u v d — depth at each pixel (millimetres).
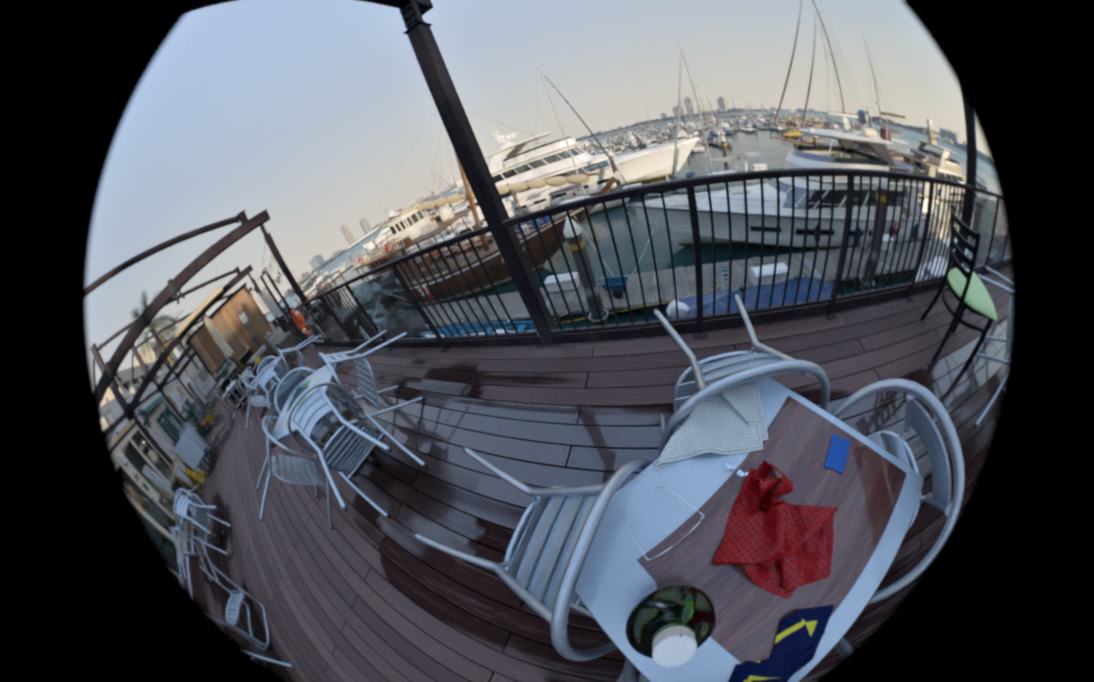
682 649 64
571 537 385
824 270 1080
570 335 2005
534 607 273
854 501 174
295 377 1508
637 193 1242
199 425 3187
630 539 382
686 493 420
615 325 1828
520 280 1821
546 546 401
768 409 477
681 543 333
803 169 839
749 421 470
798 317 1329
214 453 2060
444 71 1099
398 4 727
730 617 150
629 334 1843
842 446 285
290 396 1407
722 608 176
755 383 550
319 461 1128
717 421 519
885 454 181
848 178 726
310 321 3645
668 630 96
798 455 348
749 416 478
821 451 317
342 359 1549
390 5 699
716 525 332
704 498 393
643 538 374
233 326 4155
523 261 1777
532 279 1868
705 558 284
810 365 426
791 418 423
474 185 1475
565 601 240
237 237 2196
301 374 1561
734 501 354
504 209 1619
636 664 130
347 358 1588
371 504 1153
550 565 352
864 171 626
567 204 1388
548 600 285
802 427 390
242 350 4367
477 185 1470
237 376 4020
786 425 419
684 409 552
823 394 437
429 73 1069
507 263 1764
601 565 351
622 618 235
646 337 1817
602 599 283
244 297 4612
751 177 987
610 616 245
